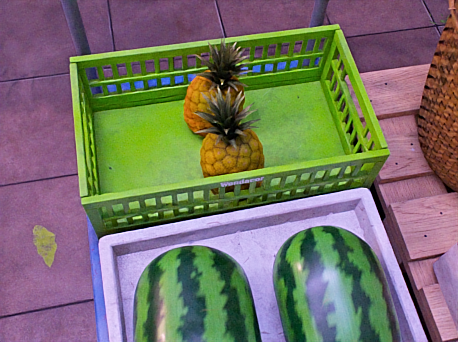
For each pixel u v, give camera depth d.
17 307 1.088
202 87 0.959
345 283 0.756
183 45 0.969
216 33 1.473
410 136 1.168
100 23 1.468
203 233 0.929
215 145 0.891
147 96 1.070
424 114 1.063
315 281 0.763
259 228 0.967
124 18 1.480
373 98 1.212
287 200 0.961
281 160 1.048
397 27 1.519
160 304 0.731
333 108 1.086
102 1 1.508
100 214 0.858
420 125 1.181
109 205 0.831
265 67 1.175
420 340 0.835
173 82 1.053
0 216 1.180
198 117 0.985
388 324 0.755
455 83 0.893
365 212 0.946
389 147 1.151
